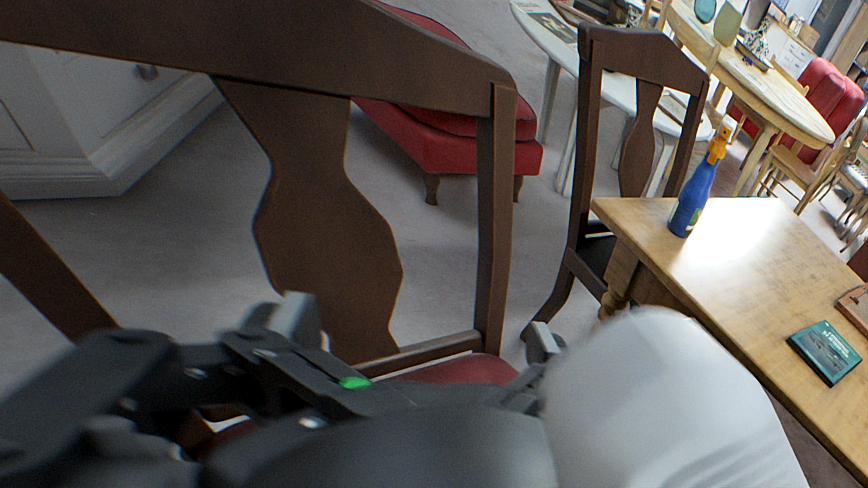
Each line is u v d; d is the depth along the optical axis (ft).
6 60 2.450
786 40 17.824
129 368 0.300
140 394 0.302
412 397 0.387
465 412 0.271
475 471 0.231
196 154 3.603
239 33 1.046
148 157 3.302
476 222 5.003
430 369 2.112
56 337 2.518
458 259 4.540
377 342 1.836
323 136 1.305
